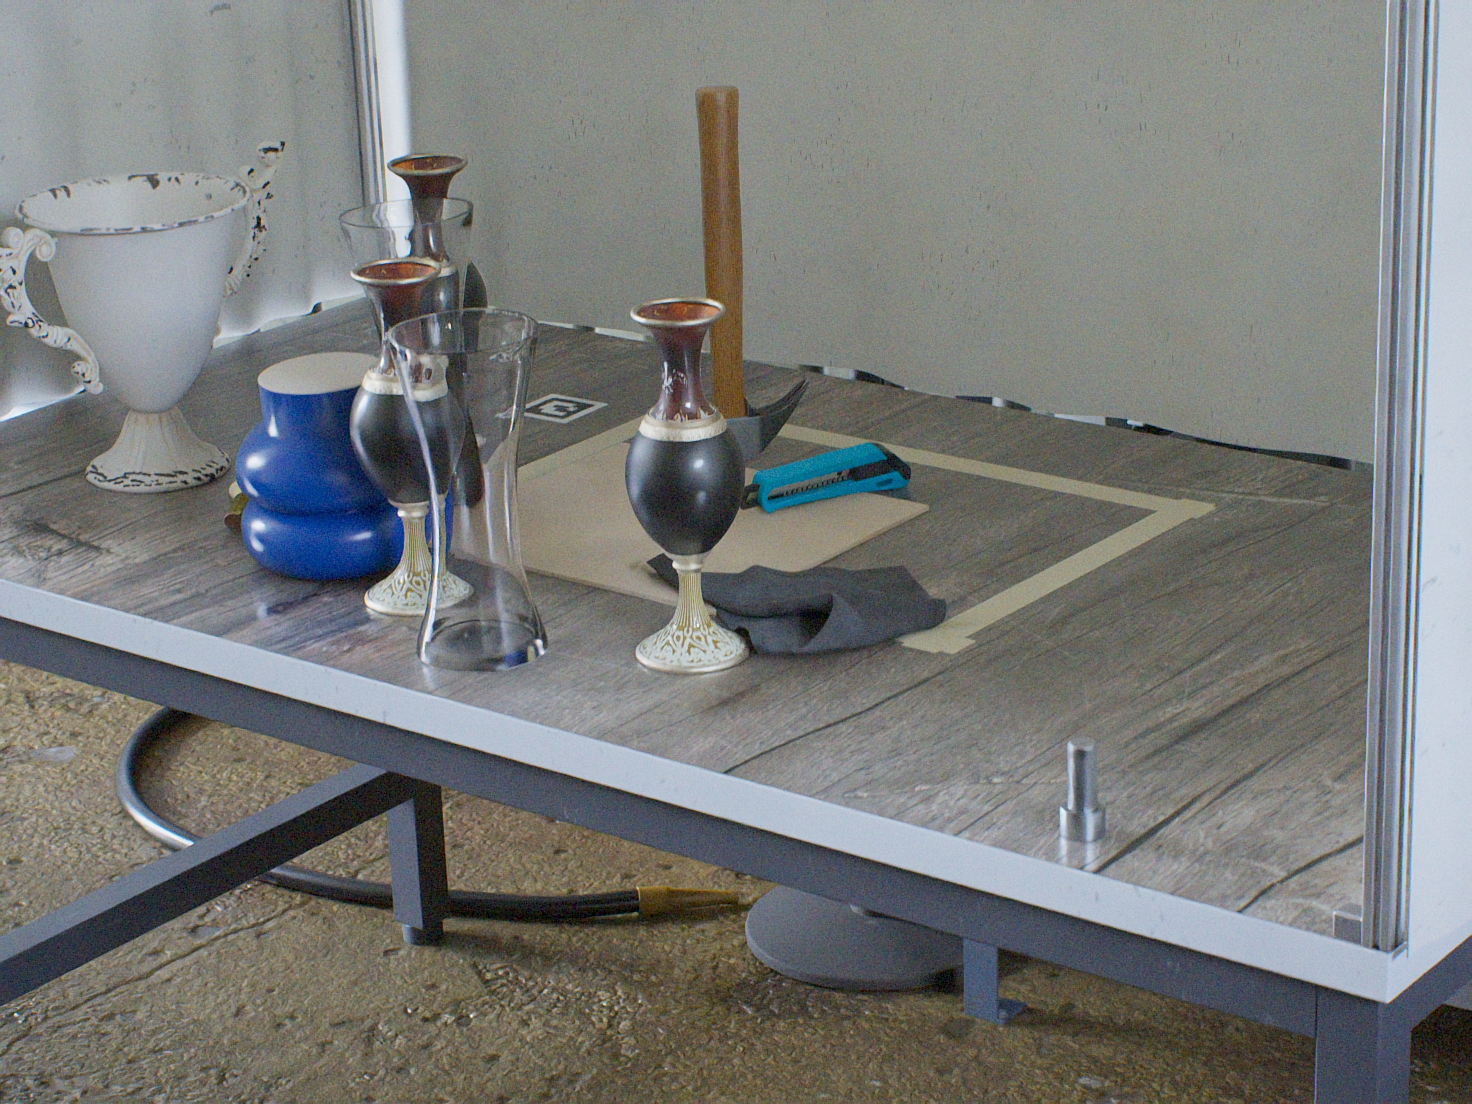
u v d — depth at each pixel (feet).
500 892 12.955
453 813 13.647
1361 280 9.715
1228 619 8.757
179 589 9.235
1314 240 9.757
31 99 10.604
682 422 8.374
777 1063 11.620
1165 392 10.199
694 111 10.919
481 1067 11.666
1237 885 7.301
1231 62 9.719
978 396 11.110
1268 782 7.797
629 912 12.693
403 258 8.913
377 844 13.398
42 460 10.328
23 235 9.635
